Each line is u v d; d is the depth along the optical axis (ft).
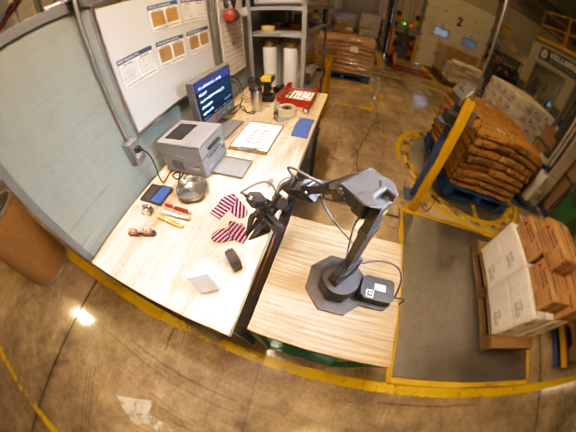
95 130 2.202
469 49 16.273
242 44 4.795
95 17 1.443
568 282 2.264
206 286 2.189
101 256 2.543
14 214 3.581
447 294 4.938
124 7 1.718
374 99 12.002
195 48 3.355
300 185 1.928
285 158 3.675
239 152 3.799
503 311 3.560
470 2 12.134
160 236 2.758
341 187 1.316
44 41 1.070
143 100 2.766
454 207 6.805
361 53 12.096
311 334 2.069
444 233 6.137
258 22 5.164
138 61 2.376
